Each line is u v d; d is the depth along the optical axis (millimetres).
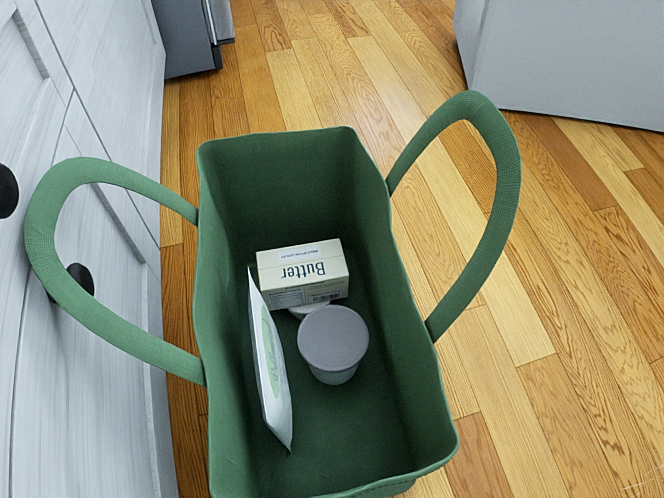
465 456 567
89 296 281
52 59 346
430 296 721
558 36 824
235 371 535
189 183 879
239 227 662
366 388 628
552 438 573
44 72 335
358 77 1096
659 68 833
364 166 521
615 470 536
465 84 1084
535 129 980
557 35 823
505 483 540
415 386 449
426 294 724
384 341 581
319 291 622
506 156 291
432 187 866
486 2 810
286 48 1191
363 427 594
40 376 248
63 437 254
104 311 287
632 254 765
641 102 918
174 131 980
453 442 325
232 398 439
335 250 626
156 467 409
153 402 456
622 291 717
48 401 249
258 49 1191
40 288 276
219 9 954
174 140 961
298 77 1099
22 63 301
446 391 625
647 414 581
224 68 1135
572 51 847
